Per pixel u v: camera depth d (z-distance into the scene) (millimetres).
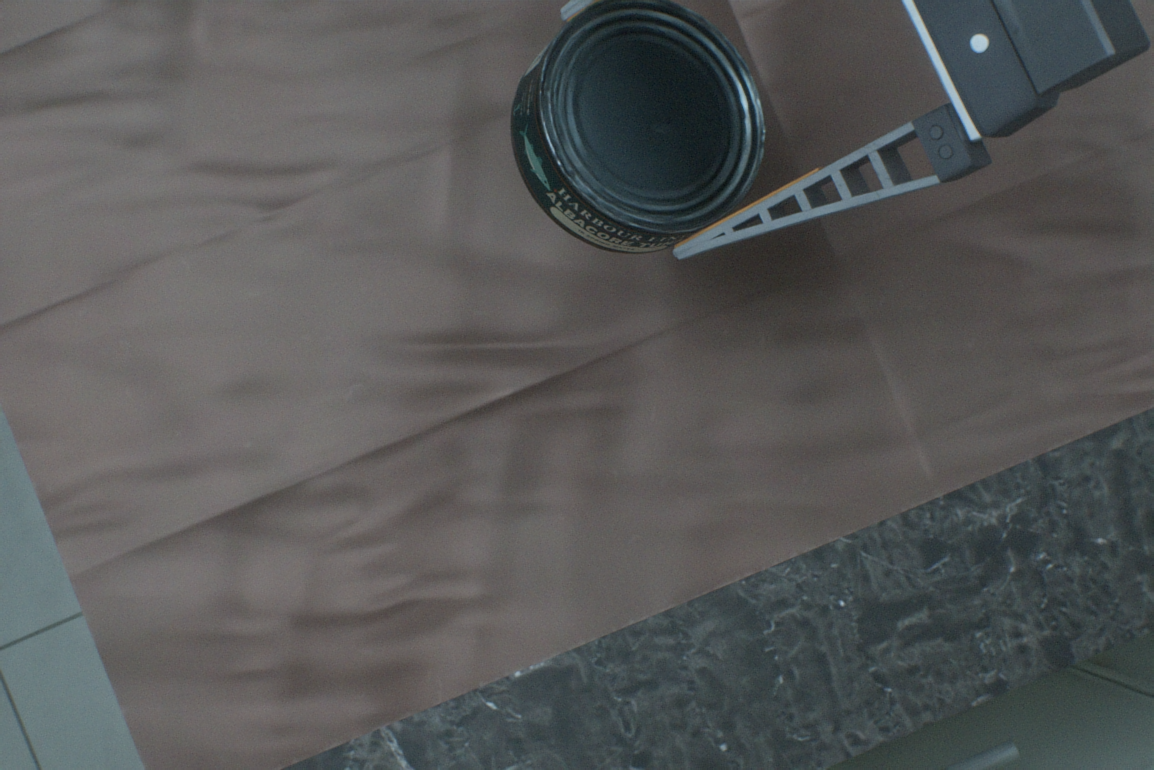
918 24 620
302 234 815
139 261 814
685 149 664
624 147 655
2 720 1580
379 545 809
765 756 805
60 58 818
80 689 1581
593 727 806
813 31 818
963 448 810
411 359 812
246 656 807
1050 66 533
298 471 810
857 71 817
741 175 669
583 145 648
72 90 818
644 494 809
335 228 815
